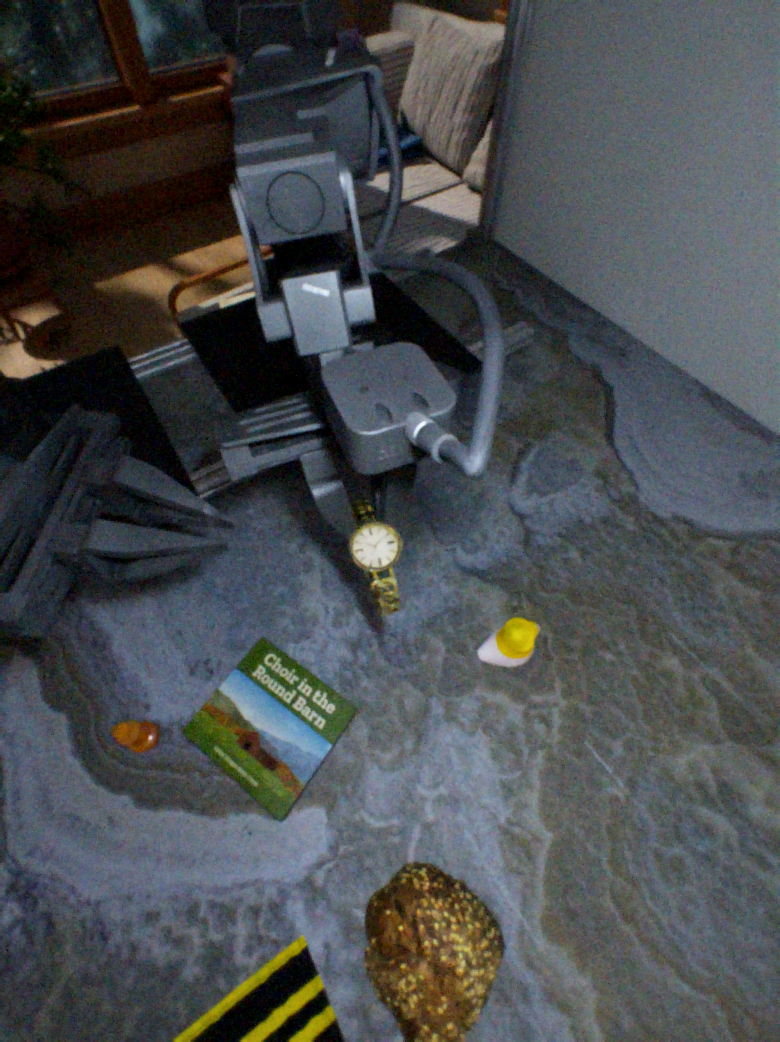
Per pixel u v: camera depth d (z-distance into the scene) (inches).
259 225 8.78
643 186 27.91
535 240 36.21
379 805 18.37
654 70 24.89
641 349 32.26
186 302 85.78
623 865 17.35
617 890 16.98
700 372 30.20
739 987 15.69
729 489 26.08
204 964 16.06
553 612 22.43
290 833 17.93
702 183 25.37
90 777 19.00
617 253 31.15
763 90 21.79
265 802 18.11
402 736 19.65
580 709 20.15
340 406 7.15
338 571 23.67
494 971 15.24
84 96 85.63
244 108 8.86
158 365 31.10
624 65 25.93
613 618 22.25
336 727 19.47
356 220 8.72
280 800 18.14
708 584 23.12
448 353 30.13
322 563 23.91
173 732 19.83
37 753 19.48
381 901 16.27
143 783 18.86
